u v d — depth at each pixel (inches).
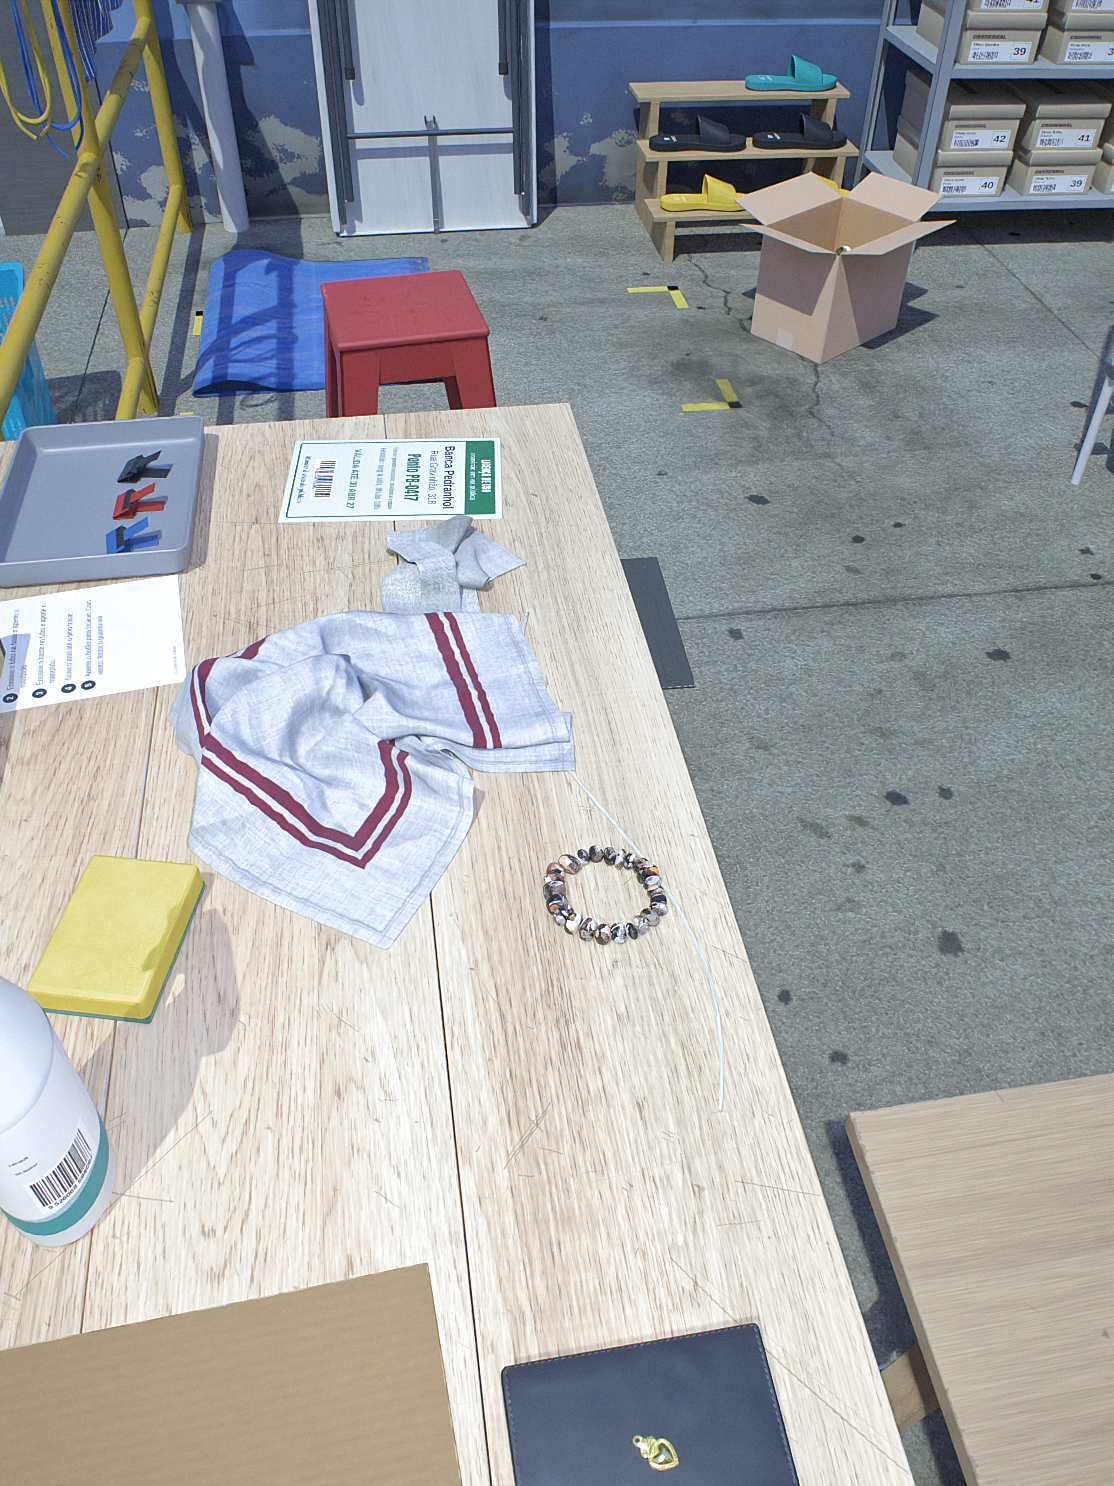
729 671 81.72
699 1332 22.95
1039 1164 26.47
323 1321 23.60
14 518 43.23
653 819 33.62
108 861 30.86
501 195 135.14
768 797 73.33
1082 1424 22.60
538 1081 27.69
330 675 34.73
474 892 31.64
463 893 31.60
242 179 132.80
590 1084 27.66
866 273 111.47
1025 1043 61.17
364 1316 23.69
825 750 76.38
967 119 125.96
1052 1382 23.15
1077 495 98.76
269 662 35.62
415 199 133.93
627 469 100.03
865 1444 22.26
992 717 78.93
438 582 40.16
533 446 47.91
